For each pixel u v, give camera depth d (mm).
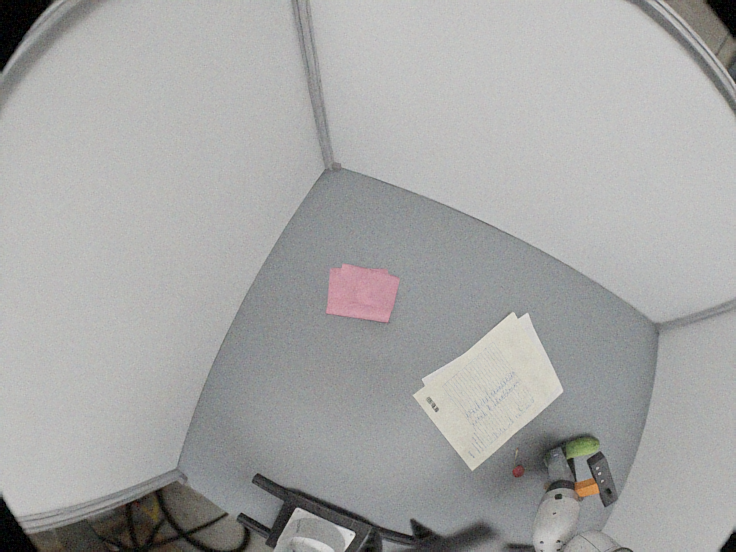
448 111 355
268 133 361
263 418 437
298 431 433
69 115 70
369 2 213
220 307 436
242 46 209
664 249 312
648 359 473
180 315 333
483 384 466
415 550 78
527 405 451
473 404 454
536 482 394
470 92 305
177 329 334
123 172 162
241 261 453
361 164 578
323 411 448
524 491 389
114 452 202
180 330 342
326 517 356
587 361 479
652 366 466
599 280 528
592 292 533
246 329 490
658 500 207
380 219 573
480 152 405
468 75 279
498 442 429
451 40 237
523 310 516
